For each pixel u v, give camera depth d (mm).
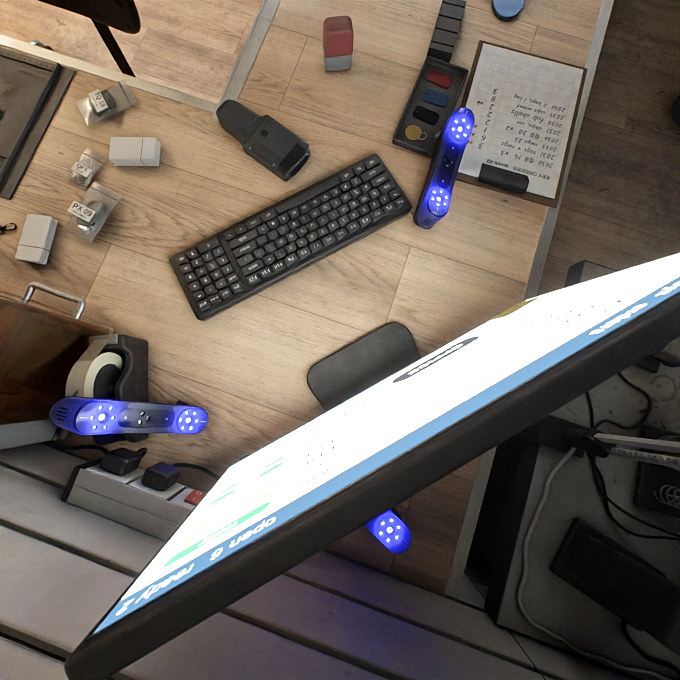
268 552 162
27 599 271
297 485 219
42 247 585
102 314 587
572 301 310
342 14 679
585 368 175
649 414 525
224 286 570
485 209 617
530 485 509
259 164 630
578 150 1541
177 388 568
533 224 613
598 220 1490
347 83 656
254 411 563
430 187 548
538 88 649
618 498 506
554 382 174
